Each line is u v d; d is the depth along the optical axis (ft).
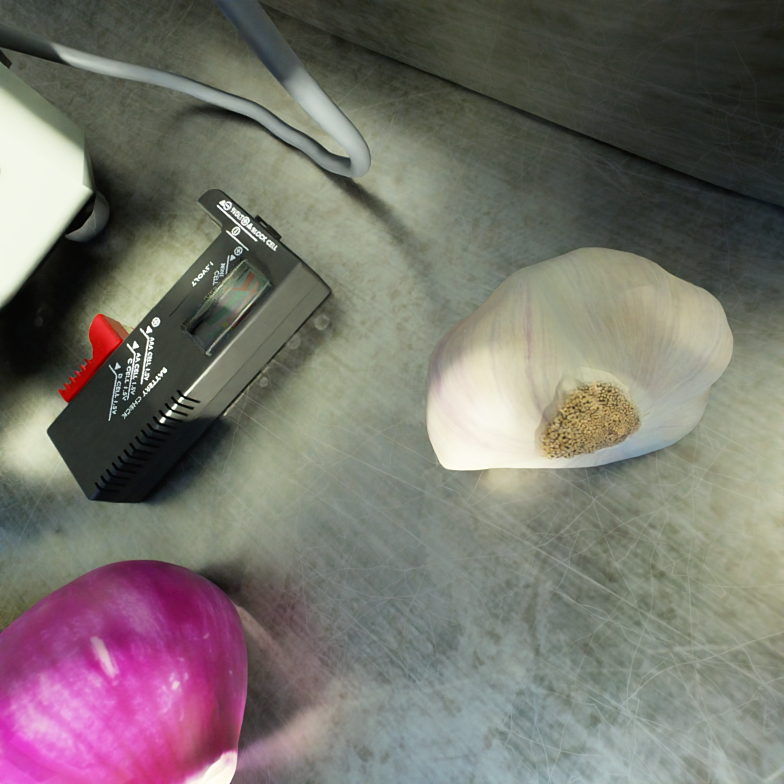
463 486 0.525
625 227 0.534
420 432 0.553
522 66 0.536
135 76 0.770
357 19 0.654
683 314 0.349
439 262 0.593
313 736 0.515
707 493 0.455
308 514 0.572
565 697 0.454
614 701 0.442
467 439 0.388
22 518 0.706
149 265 0.741
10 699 0.406
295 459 0.594
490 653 0.481
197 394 0.585
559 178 0.570
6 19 0.967
